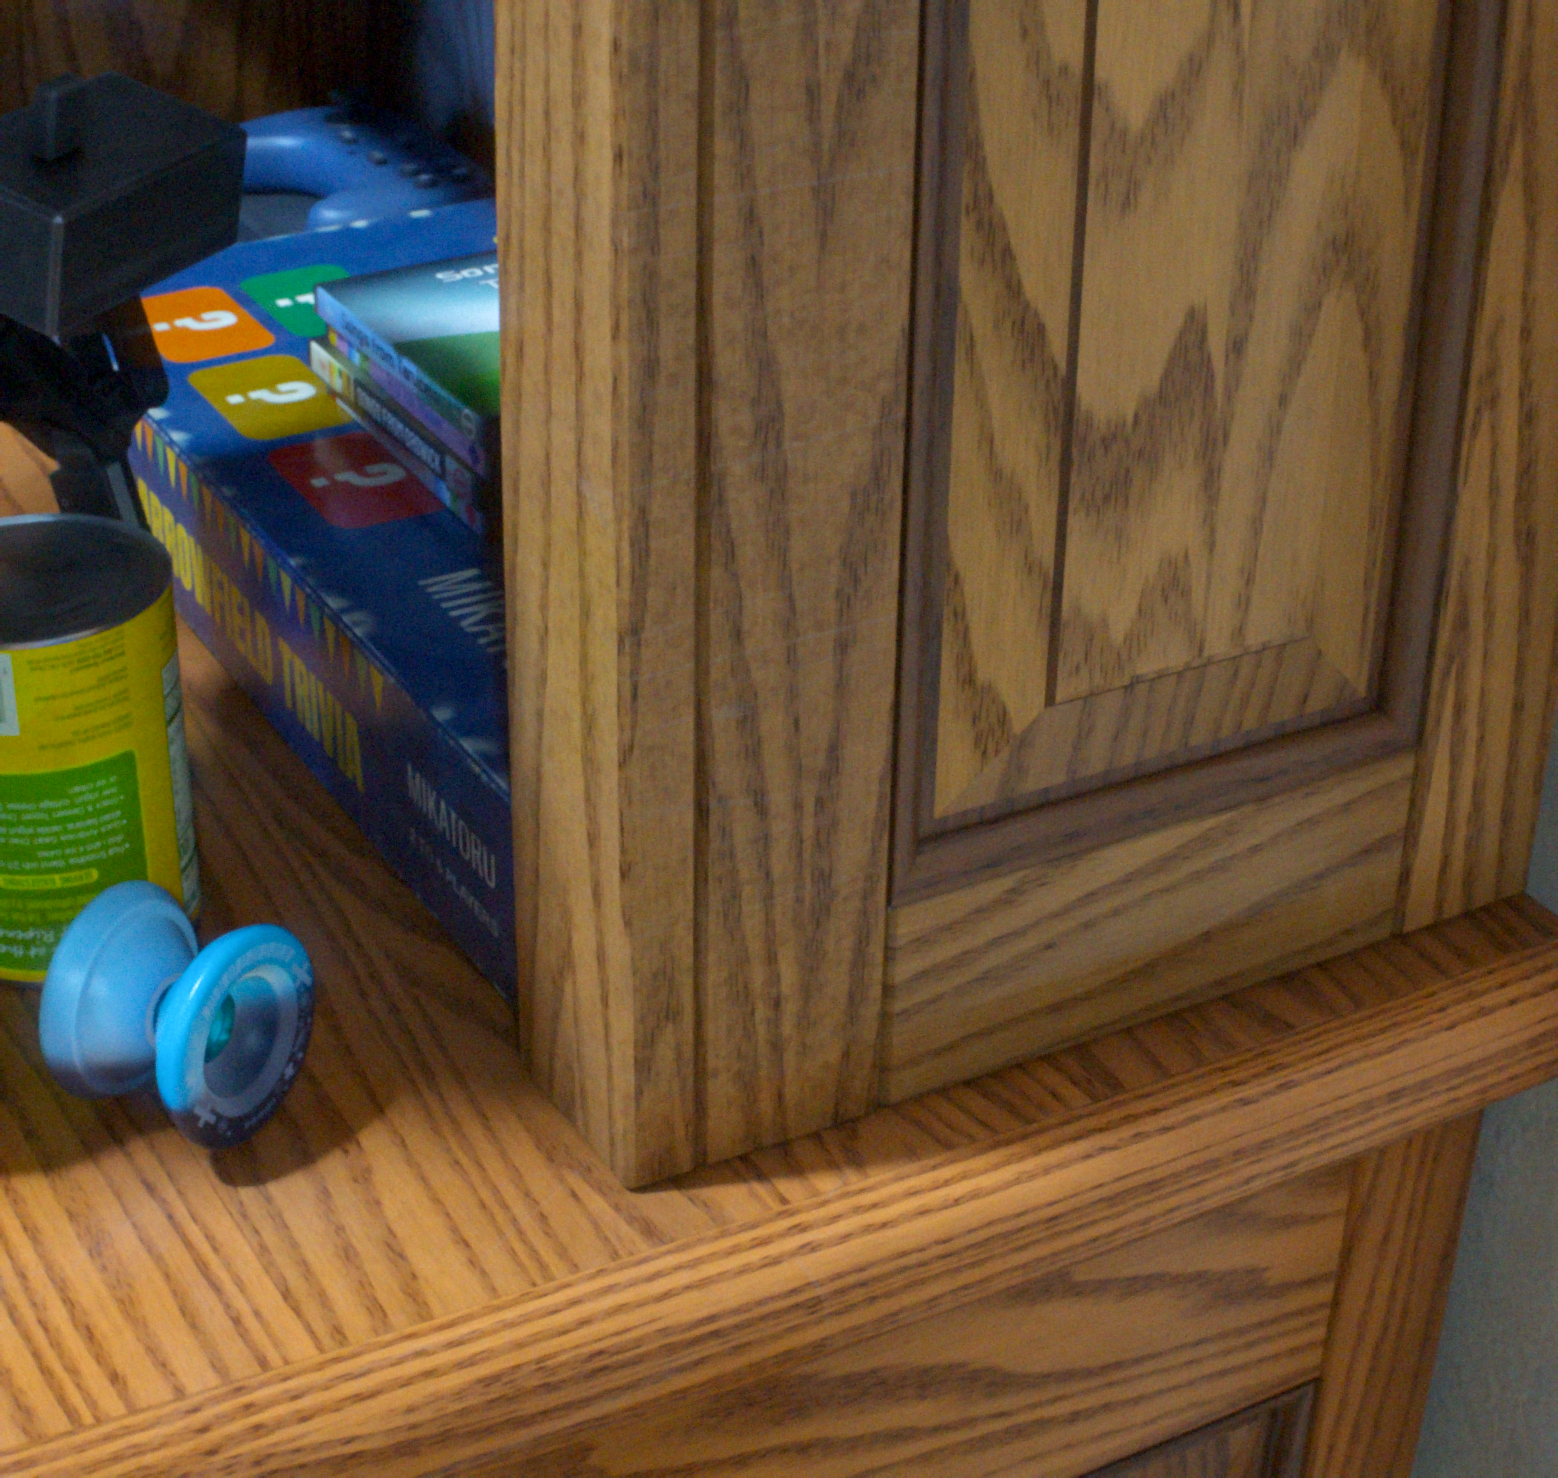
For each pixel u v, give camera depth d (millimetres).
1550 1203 851
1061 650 684
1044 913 719
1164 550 686
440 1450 643
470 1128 714
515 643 672
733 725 645
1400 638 746
